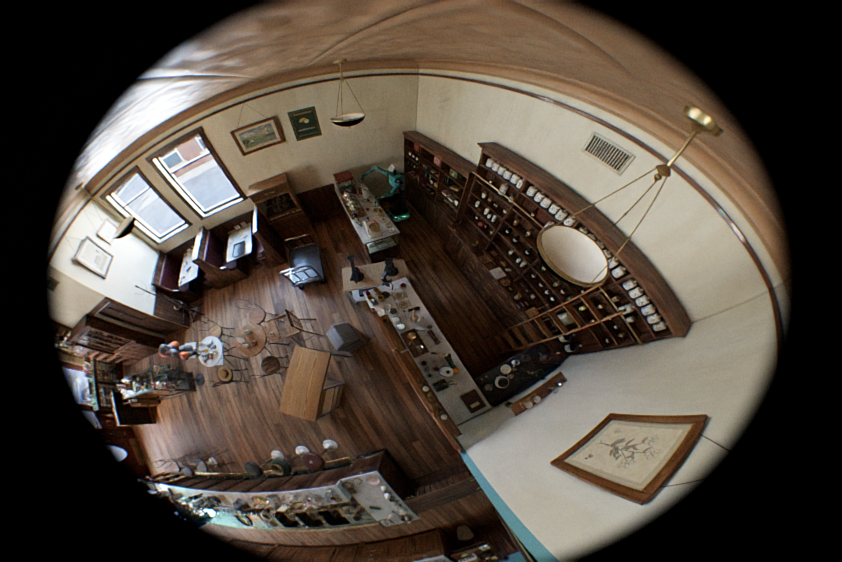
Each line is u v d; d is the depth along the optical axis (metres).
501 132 2.029
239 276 3.727
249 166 2.731
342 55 0.846
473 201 3.200
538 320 2.418
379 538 1.279
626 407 0.812
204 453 1.751
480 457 1.147
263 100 1.785
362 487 1.494
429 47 0.628
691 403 0.408
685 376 0.611
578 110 1.095
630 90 0.344
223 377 2.348
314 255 3.913
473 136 2.458
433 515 1.698
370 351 3.298
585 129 1.196
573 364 2.156
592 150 1.281
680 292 1.070
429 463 2.330
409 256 4.329
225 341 3.128
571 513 0.276
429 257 4.336
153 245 2.580
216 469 1.611
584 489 0.389
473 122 2.275
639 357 1.256
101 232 1.127
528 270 2.735
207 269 3.059
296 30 0.156
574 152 1.453
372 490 1.479
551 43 0.203
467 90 1.922
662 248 1.139
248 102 1.681
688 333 0.923
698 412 0.320
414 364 1.994
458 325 3.601
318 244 4.076
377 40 0.422
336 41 0.358
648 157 0.879
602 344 1.945
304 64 1.003
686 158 0.594
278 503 1.053
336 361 3.171
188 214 2.710
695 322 0.937
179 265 3.326
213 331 2.791
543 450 0.897
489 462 1.027
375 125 3.143
